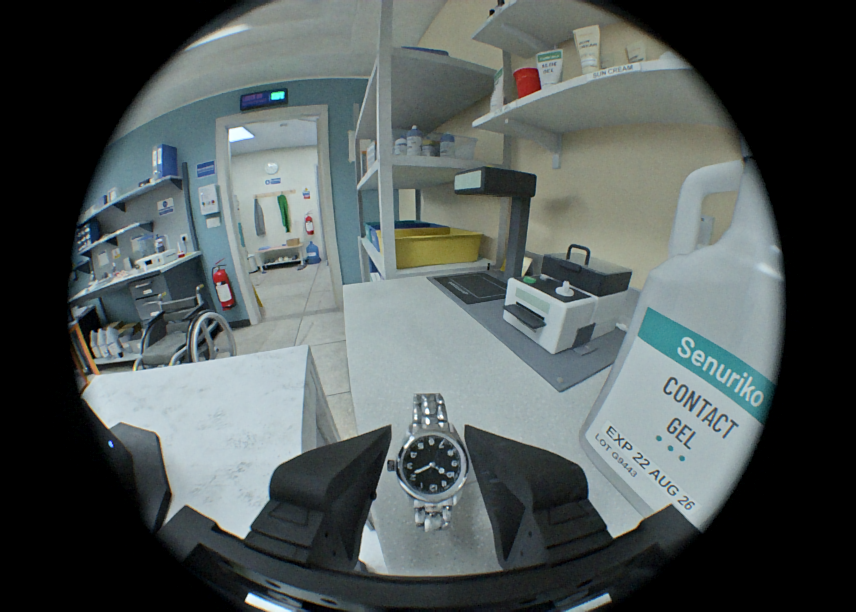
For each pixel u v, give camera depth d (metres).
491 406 0.251
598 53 0.212
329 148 1.860
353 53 1.253
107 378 0.170
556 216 0.620
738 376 0.059
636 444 0.124
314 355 1.772
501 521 0.069
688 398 0.090
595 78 0.218
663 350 0.110
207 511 0.096
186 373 0.233
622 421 0.138
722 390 0.068
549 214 0.643
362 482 0.088
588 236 0.533
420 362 0.328
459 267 0.807
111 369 1.147
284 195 4.018
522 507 0.074
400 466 0.099
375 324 0.432
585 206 0.521
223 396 0.211
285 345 1.886
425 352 0.351
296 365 0.274
